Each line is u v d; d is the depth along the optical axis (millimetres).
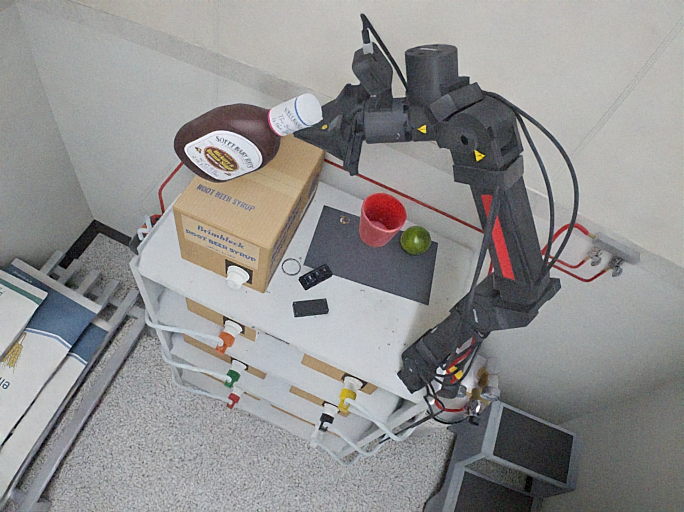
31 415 1306
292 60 931
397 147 1006
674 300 1032
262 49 935
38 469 1490
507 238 531
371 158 1071
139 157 1431
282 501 1630
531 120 476
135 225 1837
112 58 1112
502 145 504
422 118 530
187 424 1701
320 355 935
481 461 1854
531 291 539
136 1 939
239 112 592
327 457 1747
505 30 718
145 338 1836
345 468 1738
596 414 1603
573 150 844
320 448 1759
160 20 962
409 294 1048
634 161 804
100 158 1528
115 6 969
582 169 869
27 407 1276
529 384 1642
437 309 1046
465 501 1568
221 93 1080
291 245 1054
